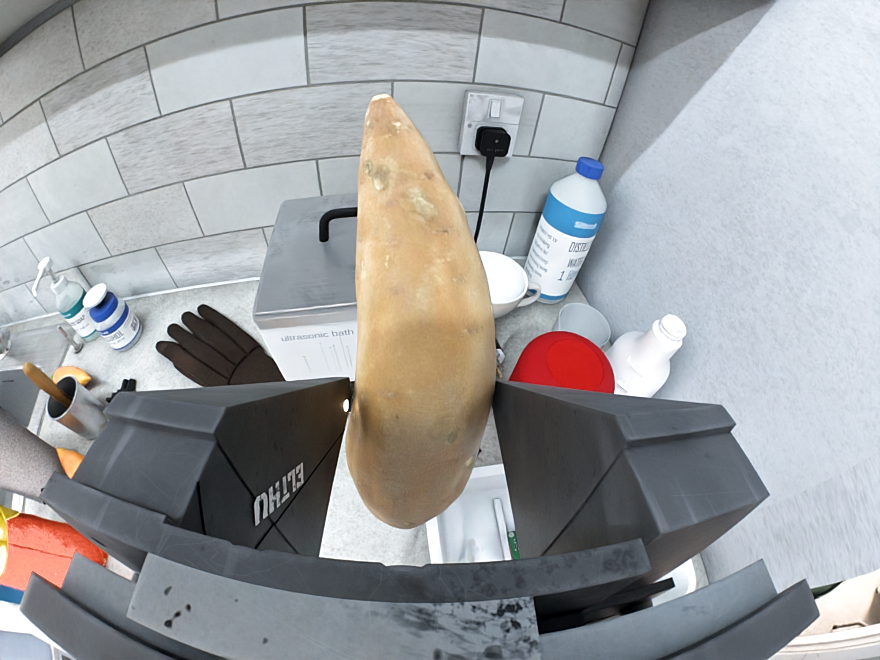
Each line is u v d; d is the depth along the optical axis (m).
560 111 0.396
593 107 0.394
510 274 0.519
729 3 0.163
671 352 0.277
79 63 0.170
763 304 0.244
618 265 0.473
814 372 0.188
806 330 0.197
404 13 0.271
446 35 0.300
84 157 0.264
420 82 0.343
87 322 0.385
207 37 0.230
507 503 0.348
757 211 0.233
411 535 0.321
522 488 0.089
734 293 0.279
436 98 0.363
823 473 0.167
